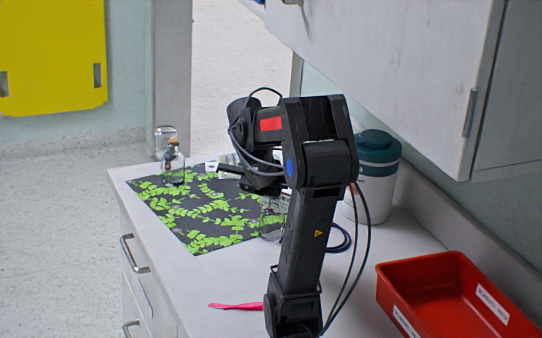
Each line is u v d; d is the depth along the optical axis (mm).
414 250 1519
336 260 1473
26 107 3476
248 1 1557
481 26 873
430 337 1184
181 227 1538
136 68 3644
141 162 3682
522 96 931
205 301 1339
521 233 1355
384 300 1330
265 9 1509
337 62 1199
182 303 1330
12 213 3219
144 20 3554
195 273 1409
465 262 1378
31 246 3018
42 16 3325
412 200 1625
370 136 1550
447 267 1403
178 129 3656
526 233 1343
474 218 1465
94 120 3678
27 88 3439
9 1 3243
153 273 1437
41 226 3146
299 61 2076
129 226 1708
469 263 1367
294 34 1328
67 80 3496
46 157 3655
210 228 1541
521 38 889
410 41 1007
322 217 1027
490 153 953
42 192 3383
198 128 4052
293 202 1037
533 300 1316
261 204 1622
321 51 1243
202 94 4456
